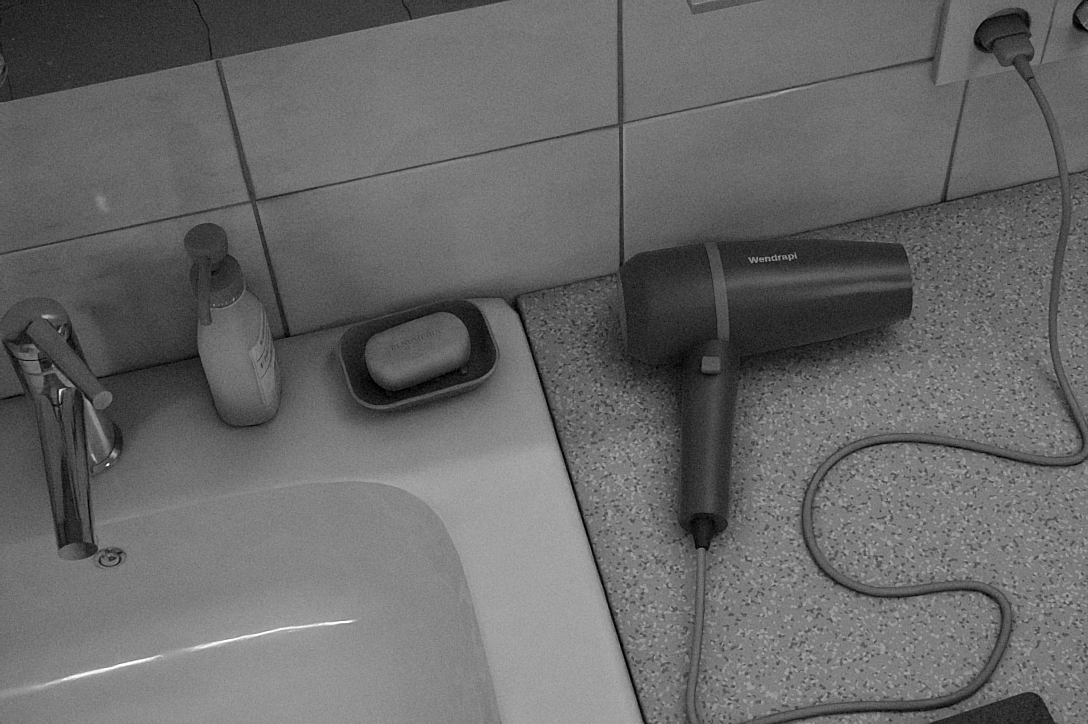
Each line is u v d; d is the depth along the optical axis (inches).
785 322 50.13
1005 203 55.11
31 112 44.14
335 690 51.71
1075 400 50.50
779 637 47.02
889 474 49.73
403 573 52.10
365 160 48.14
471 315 52.25
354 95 46.22
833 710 45.56
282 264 50.59
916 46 49.73
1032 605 47.21
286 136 46.78
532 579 47.81
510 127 48.45
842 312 50.25
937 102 51.74
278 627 52.79
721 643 47.00
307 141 47.10
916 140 52.84
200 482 50.06
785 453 50.28
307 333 52.89
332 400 51.46
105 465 50.30
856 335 52.51
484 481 49.65
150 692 51.96
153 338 51.81
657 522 49.19
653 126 49.74
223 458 50.49
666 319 49.82
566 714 45.53
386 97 46.53
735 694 46.15
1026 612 47.10
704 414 49.14
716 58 48.24
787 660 46.63
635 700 45.82
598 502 49.64
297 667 52.20
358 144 47.62
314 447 50.56
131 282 49.77
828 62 49.39
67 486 45.81
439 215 50.53
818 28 48.27
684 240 53.94
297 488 50.16
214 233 46.33
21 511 49.79
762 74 49.15
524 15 45.45
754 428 50.81
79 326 50.67
